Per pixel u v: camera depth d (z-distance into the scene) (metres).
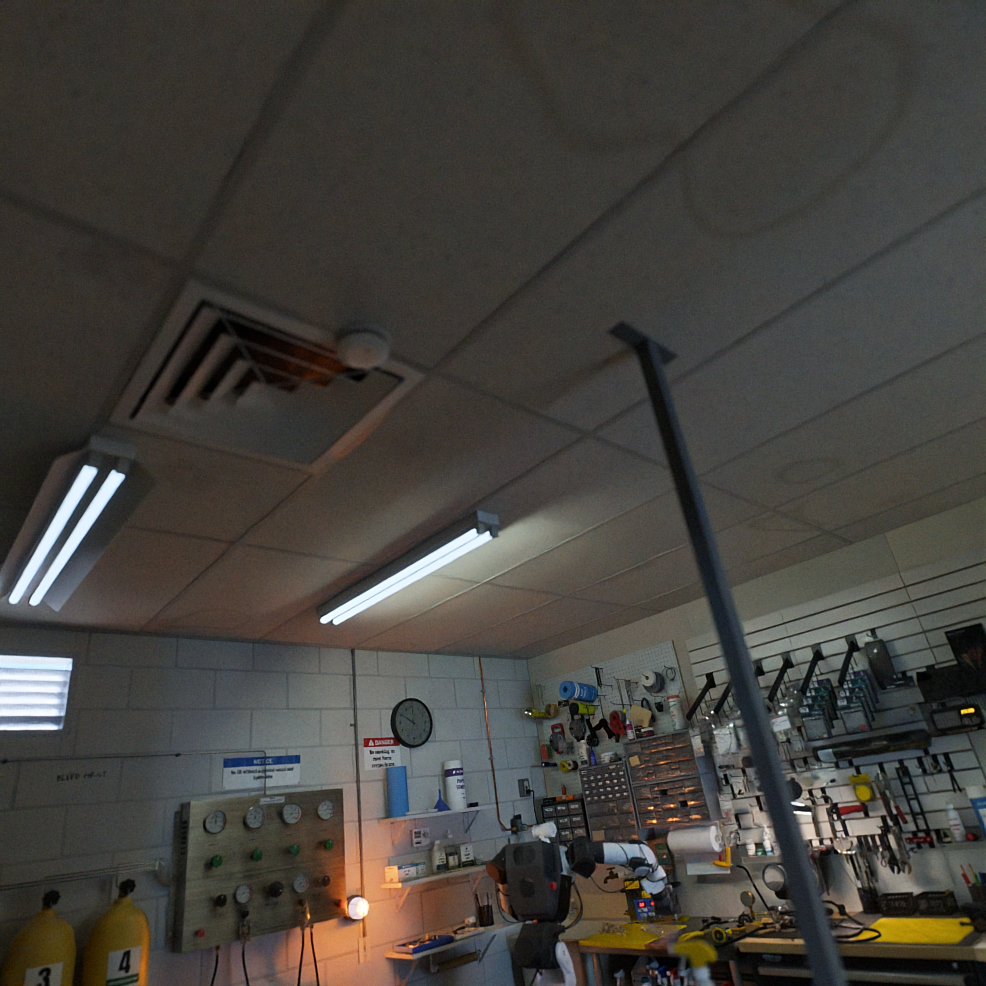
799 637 3.495
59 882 2.610
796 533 3.136
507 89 1.016
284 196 1.135
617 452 2.152
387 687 4.077
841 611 3.363
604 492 2.423
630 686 4.229
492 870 3.145
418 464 2.052
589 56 0.986
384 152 1.086
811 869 1.126
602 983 3.311
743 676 1.260
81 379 1.491
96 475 1.782
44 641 2.959
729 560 3.385
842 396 2.012
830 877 3.162
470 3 0.899
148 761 3.041
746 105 1.089
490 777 4.317
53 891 2.442
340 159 1.086
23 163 1.018
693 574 3.527
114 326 1.357
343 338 1.446
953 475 2.726
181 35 0.887
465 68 0.979
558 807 4.265
